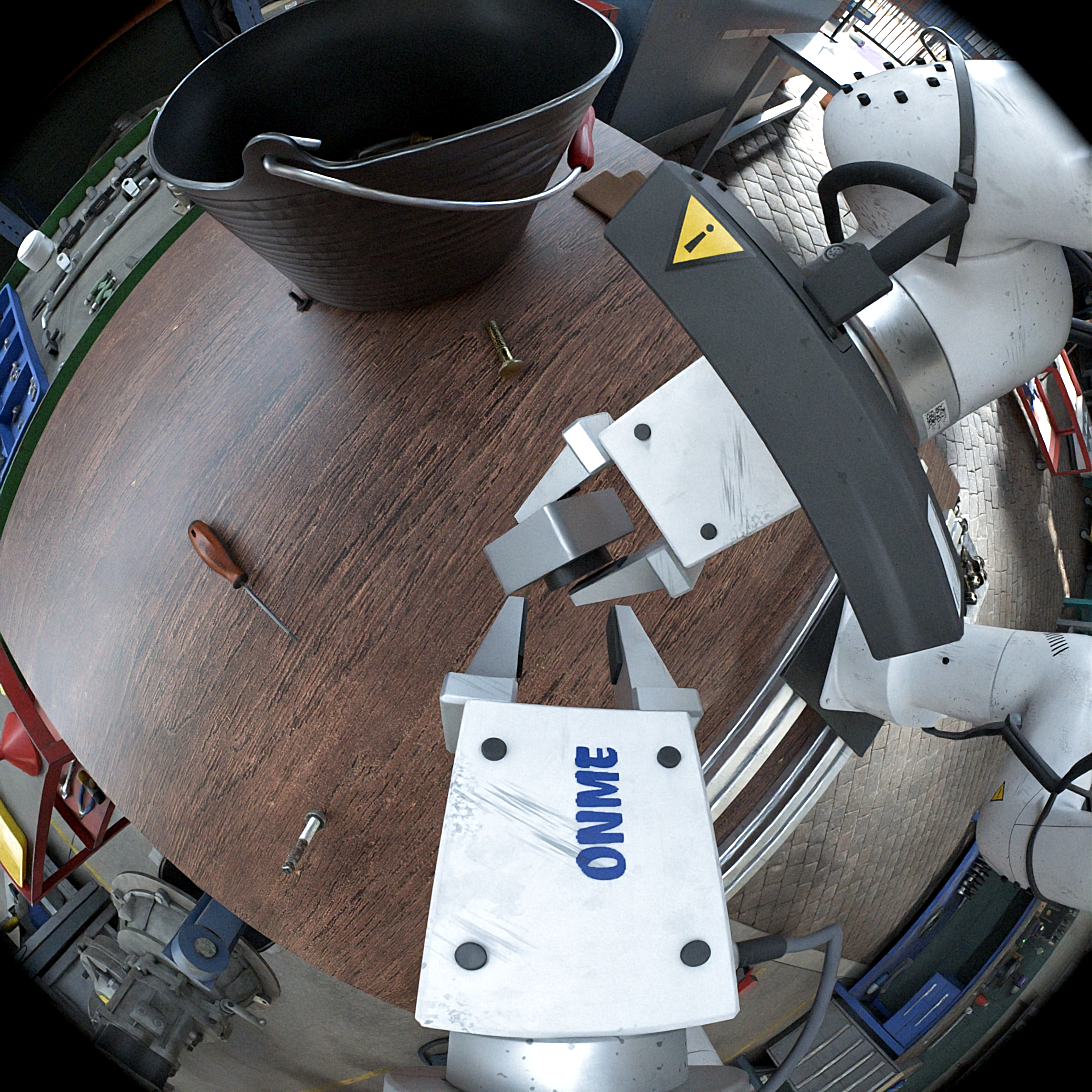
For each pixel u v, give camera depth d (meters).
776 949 0.072
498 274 0.374
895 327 0.093
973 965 0.975
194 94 0.131
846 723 0.374
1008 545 1.628
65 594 0.300
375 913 0.350
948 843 1.601
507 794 0.092
